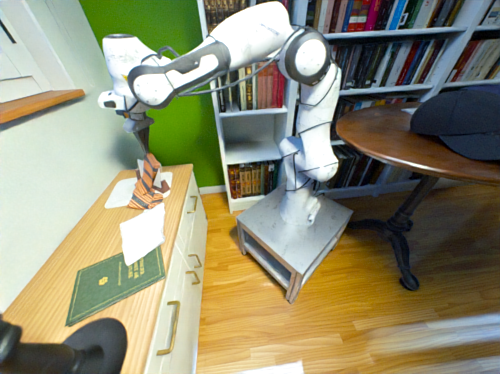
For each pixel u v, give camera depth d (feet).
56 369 0.896
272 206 3.031
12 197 1.570
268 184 4.093
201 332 2.596
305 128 1.840
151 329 1.264
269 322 2.652
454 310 2.663
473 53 2.856
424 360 2.267
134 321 1.298
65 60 2.244
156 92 1.347
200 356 2.393
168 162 4.351
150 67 1.279
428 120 1.776
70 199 2.112
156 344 1.337
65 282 1.546
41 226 1.774
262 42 1.373
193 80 1.376
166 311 1.554
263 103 2.975
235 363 2.325
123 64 1.430
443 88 3.952
